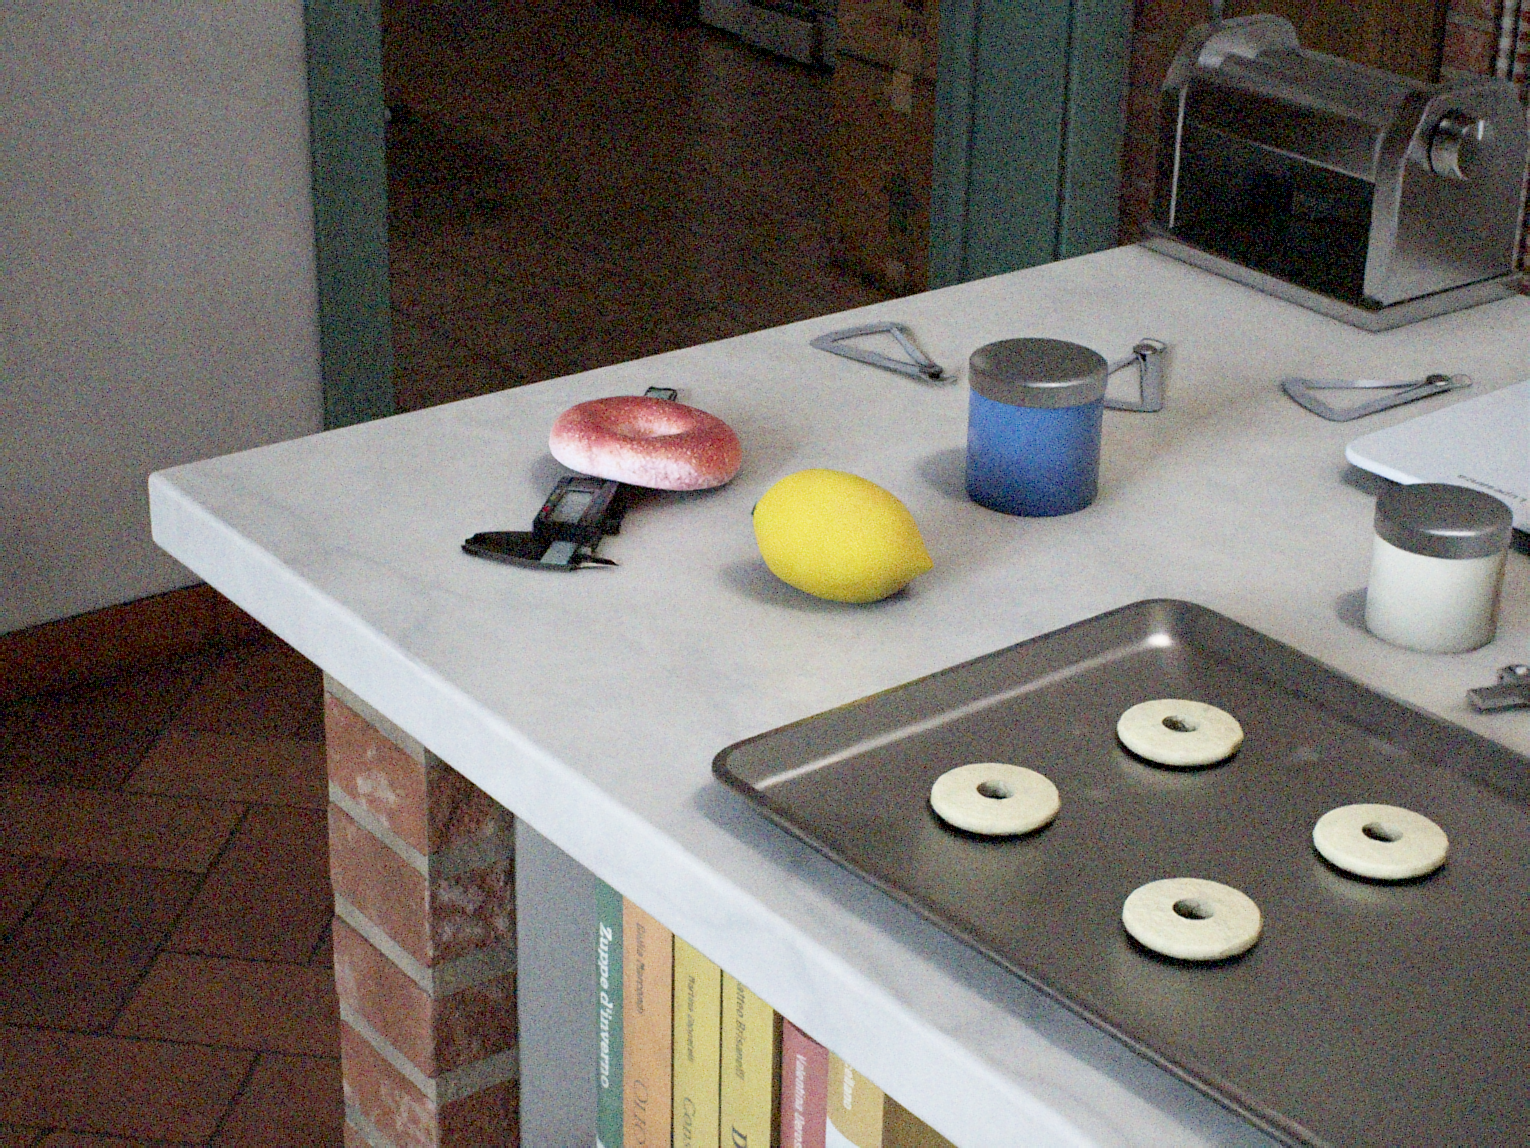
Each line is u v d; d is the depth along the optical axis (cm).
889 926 106.4
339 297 323.4
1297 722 121.6
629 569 134.9
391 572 134.2
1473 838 112.8
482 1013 149.2
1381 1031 100.4
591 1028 154.5
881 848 111.3
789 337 164.3
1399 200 163.9
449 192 493.7
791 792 115.3
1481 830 113.4
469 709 122.4
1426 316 168.7
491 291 447.1
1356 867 109.4
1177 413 154.4
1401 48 345.4
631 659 126.3
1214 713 120.2
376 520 139.6
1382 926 106.7
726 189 498.0
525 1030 151.6
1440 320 168.8
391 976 149.4
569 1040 153.8
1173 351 163.2
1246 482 145.8
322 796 300.3
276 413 325.7
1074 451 140.3
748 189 498.4
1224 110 173.5
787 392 156.3
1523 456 144.8
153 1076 254.0
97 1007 263.8
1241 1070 98.1
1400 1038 100.0
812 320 167.0
